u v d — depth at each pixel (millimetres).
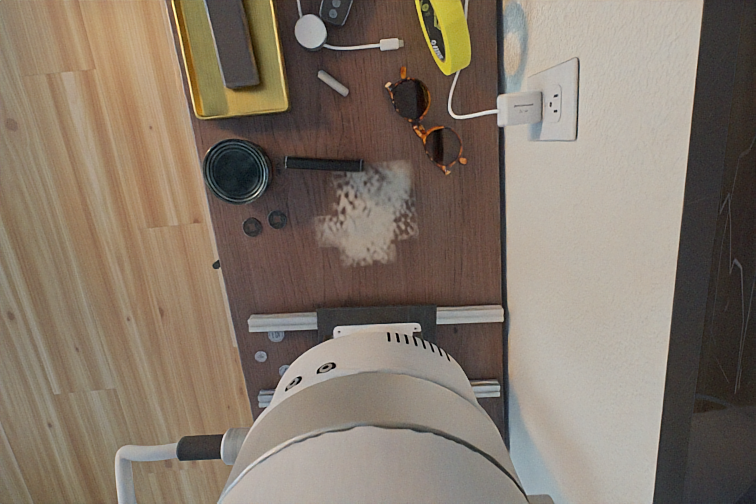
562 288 435
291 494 71
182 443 131
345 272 614
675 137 251
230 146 531
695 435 161
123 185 1104
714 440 152
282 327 612
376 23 525
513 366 642
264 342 640
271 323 611
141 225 1135
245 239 596
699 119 145
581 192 374
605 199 336
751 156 126
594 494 408
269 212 586
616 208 321
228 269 607
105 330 1214
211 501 1392
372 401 91
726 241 138
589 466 413
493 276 622
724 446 147
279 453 83
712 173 142
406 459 75
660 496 189
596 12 322
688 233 155
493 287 627
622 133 304
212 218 586
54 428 1298
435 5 428
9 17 991
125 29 1005
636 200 296
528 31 457
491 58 541
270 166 557
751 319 131
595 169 346
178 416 1300
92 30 1003
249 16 514
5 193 1101
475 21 528
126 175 1098
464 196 588
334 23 513
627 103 295
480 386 650
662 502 188
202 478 1366
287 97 527
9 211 1114
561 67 376
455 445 83
